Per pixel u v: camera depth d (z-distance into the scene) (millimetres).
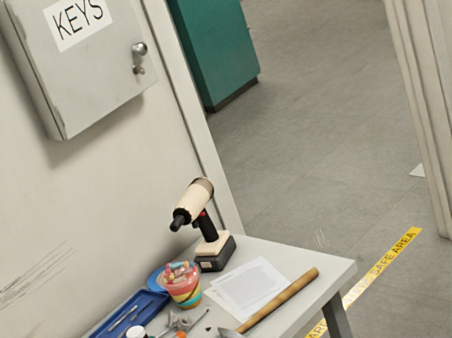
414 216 3786
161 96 2293
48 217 2093
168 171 2338
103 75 2062
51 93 1970
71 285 2161
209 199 2235
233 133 5105
